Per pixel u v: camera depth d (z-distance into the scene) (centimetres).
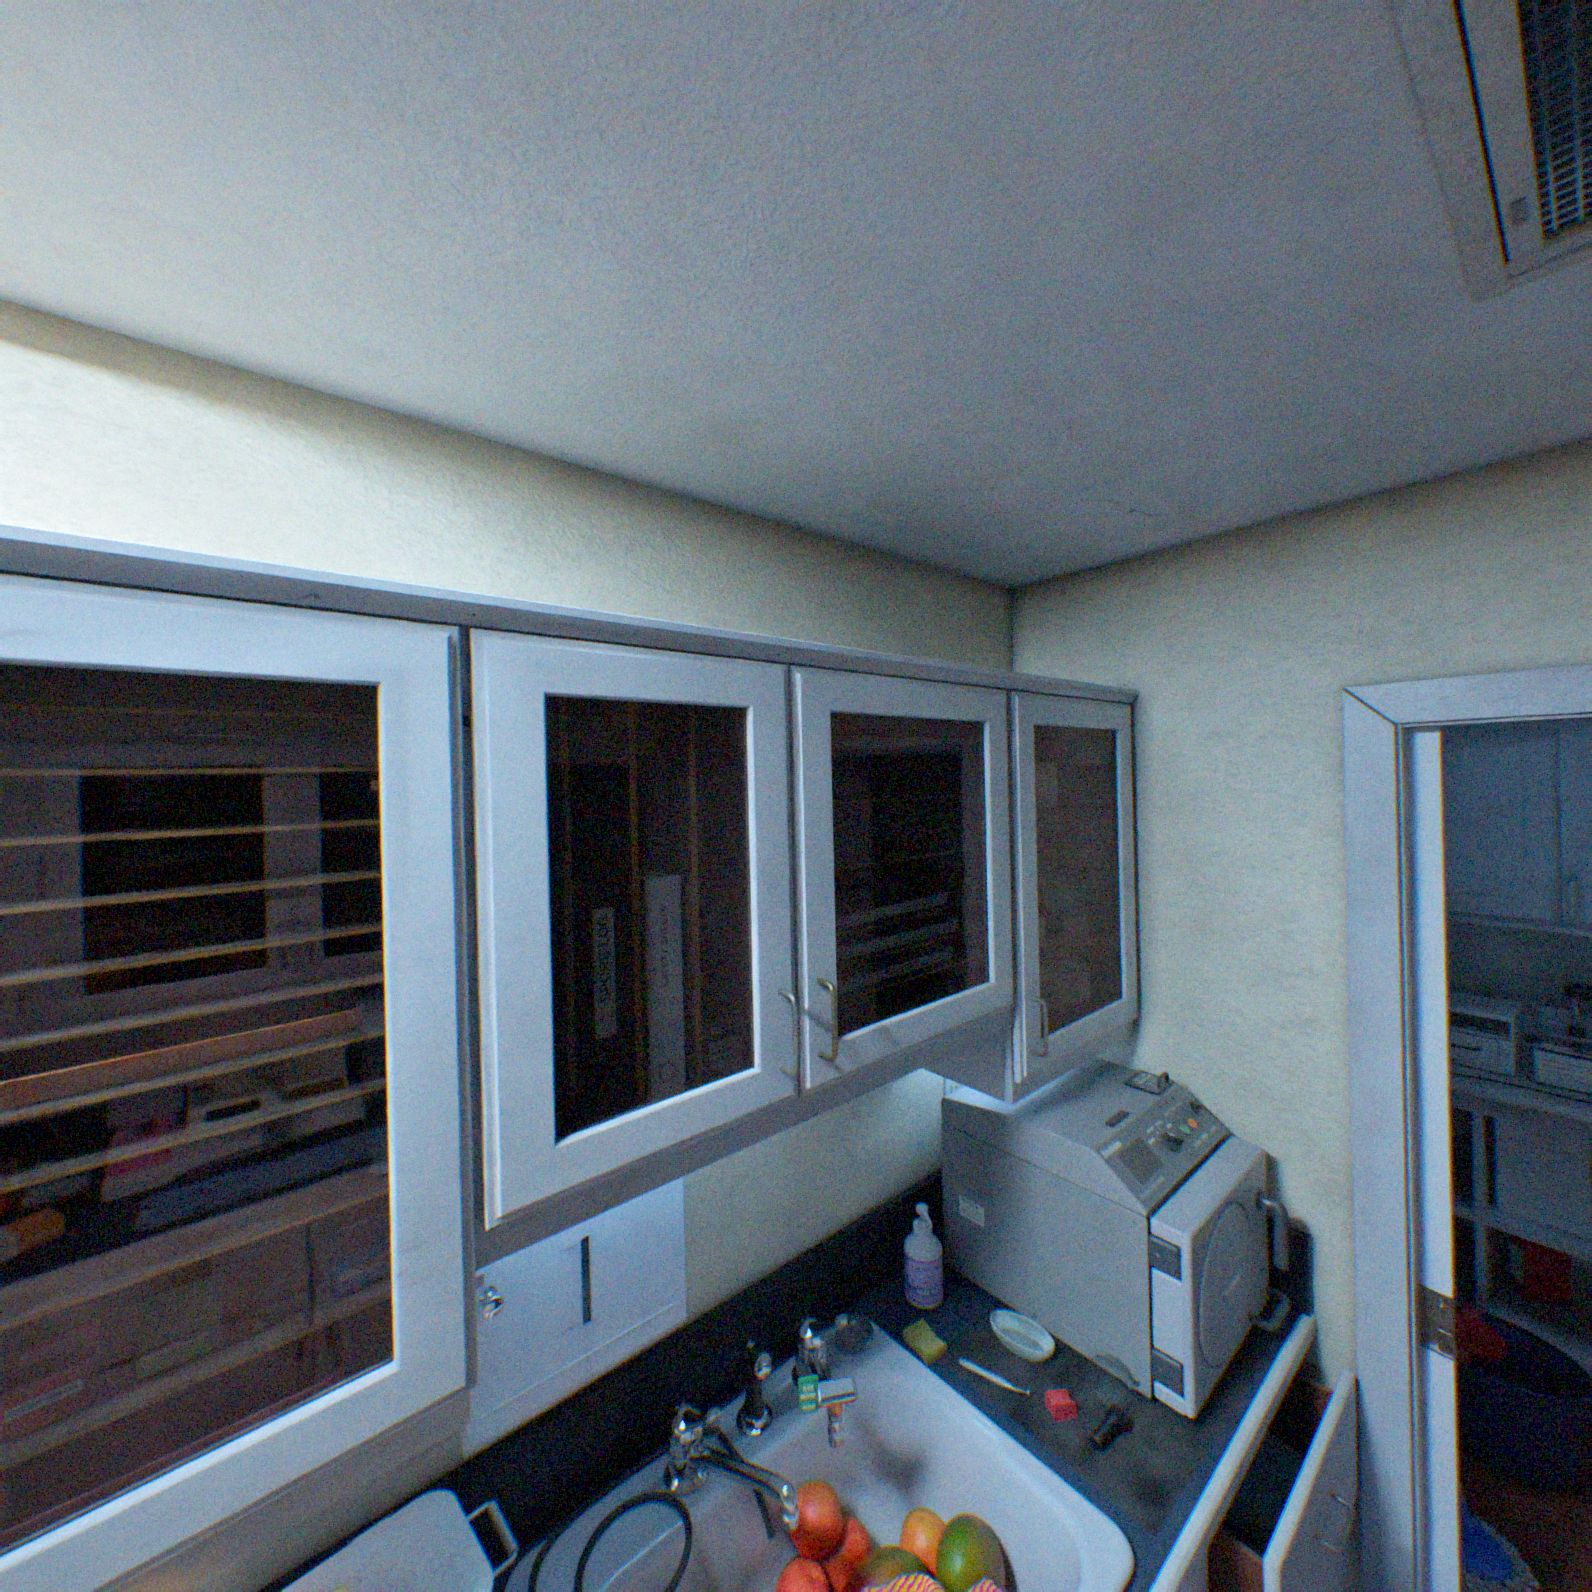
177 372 75.9
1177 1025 152.8
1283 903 136.9
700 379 83.8
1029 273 67.3
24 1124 57.8
